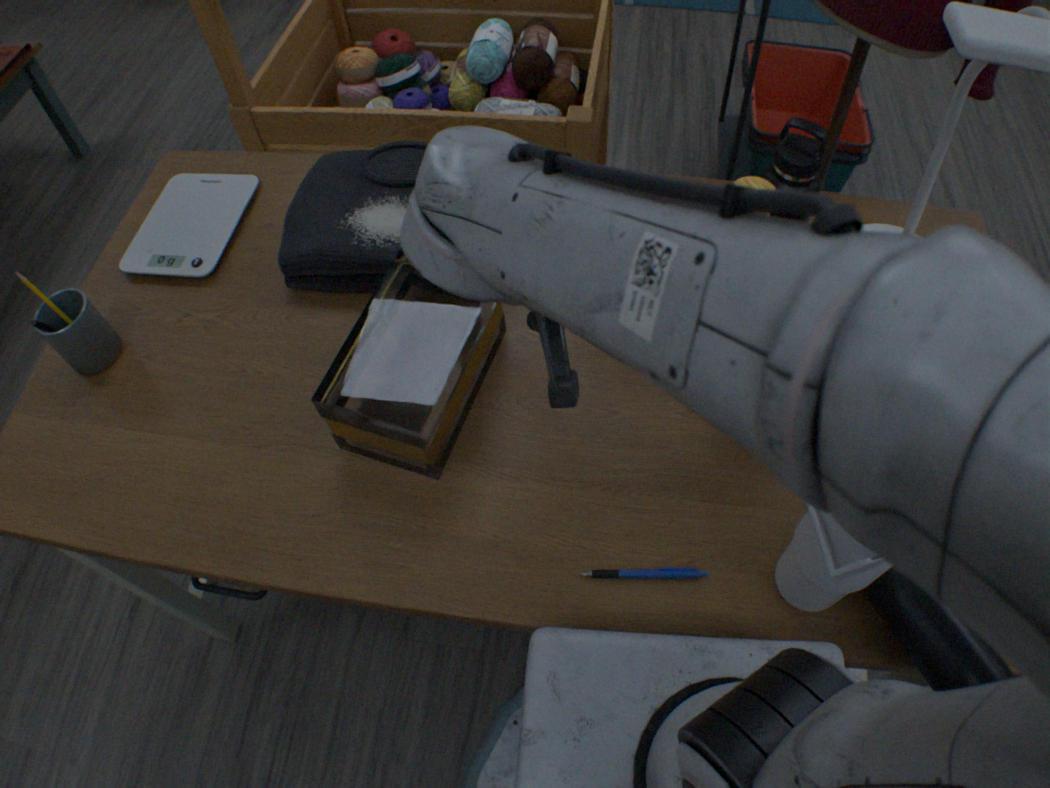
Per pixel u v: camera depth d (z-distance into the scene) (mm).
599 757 580
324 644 1475
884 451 146
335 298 981
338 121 1273
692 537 784
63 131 2274
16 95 2028
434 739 1370
